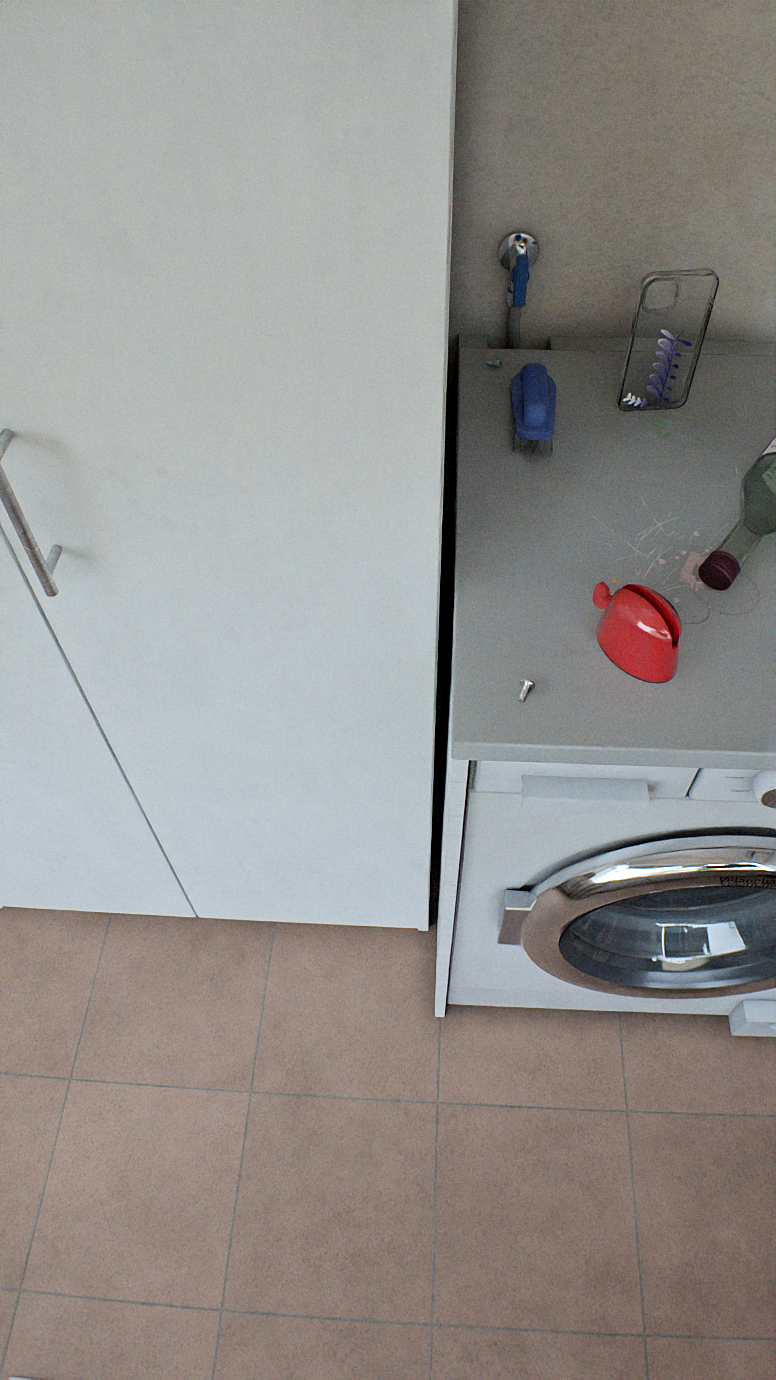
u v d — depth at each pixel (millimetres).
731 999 1360
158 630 885
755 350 1077
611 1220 1264
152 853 1305
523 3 817
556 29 833
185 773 1110
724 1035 1422
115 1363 1165
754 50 834
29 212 551
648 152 919
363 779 1097
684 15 815
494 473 939
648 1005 1402
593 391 1027
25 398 667
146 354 632
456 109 897
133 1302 1210
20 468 723
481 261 1029
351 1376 1154
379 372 634
